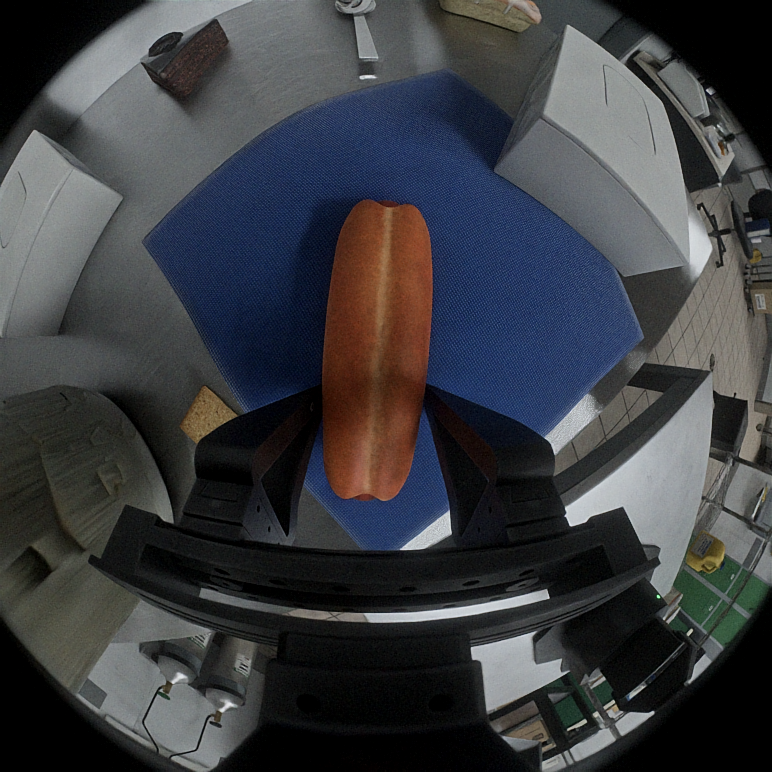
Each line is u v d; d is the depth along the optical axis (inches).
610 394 6.48
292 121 5.02
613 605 6.74
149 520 2.27
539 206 5.68
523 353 6.10
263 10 3.68
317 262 5.61
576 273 5.95
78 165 3.12
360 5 3.93
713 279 43.85
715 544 18.29
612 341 6.23
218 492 2.67
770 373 47.11
